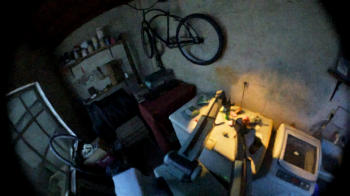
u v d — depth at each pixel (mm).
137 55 2057
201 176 415
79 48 1119
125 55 1866
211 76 1286
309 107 402
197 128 486
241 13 557
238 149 425
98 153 852
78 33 975
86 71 1388
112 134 1429
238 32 701
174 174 324
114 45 1593
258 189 521
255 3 404
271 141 701
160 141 1359
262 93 826
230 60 948
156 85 1709
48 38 456
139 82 2113
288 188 228
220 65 1085
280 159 392
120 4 1228
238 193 214
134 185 224
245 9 505
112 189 888
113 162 1019
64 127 798
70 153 670
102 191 679
